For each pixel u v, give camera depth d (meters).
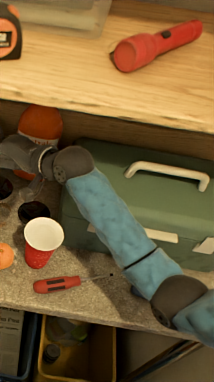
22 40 0.547
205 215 0.753
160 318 0.635
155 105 0.545
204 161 0.824
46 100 0.548
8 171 0.998
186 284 0.606
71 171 0.666
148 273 0.635
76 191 0.672
